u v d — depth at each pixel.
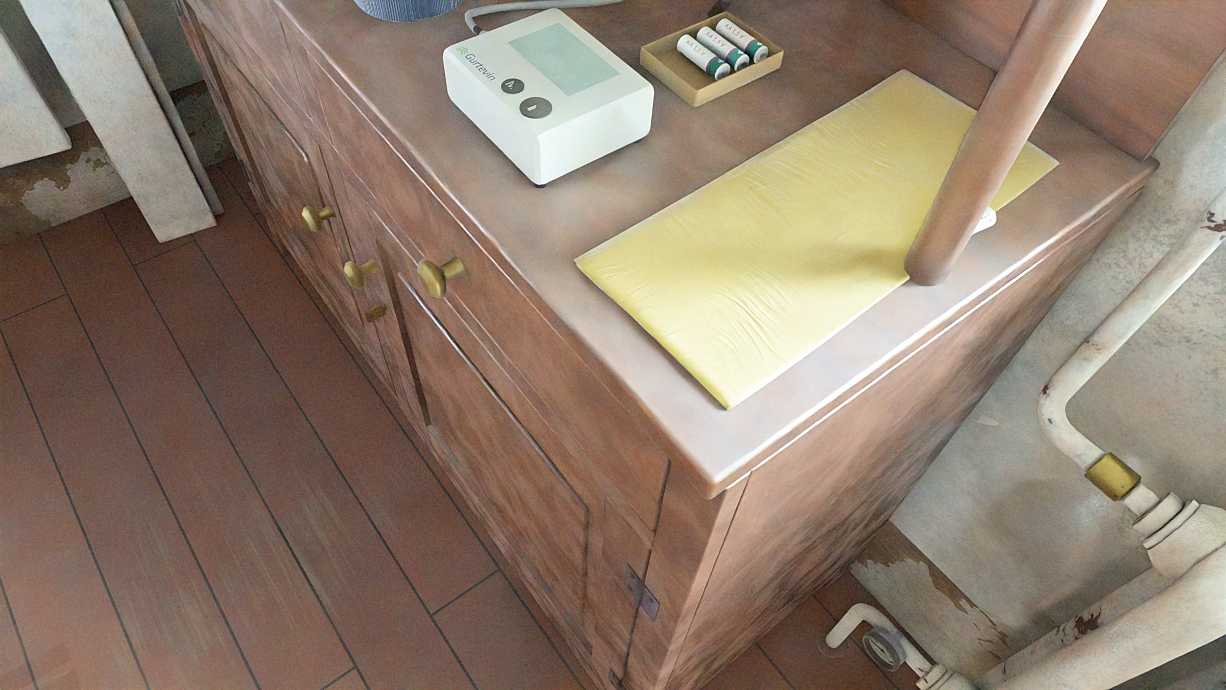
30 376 1.459
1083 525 0.861
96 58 1.336
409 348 1.055
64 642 1.192
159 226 1.621
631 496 0.601
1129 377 0.733
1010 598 1.017
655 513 0.578
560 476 0.759
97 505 1.320
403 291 0.913
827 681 1.207
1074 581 0.912
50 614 1.215
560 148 0.543
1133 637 0.641
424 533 1.316
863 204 0.568
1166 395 0.712
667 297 0.508
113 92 1.389
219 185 1.767
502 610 1.248
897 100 0.639
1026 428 0.860
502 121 0.549
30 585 1.239
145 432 1.403
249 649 1.198
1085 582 0.899
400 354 1.095
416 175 0.654
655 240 0.537
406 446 1.409
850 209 0.564
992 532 0.984
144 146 1.485
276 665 1.186
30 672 1.166
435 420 1.142
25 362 1.476
